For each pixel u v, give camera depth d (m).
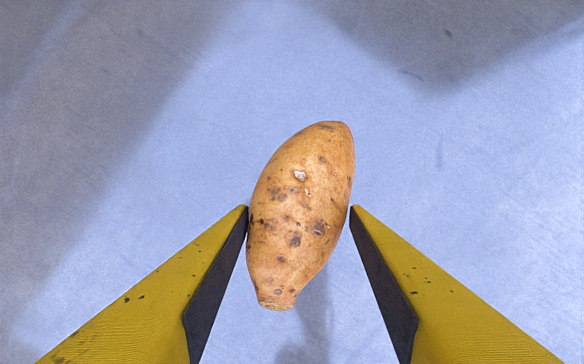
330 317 0.221
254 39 0.211
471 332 0.057
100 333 0.057
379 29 0.213
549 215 0.222
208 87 0.212
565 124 0.220
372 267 0.097
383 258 0.090
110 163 0.213
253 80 0.213
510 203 0.221
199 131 0.213
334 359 0.223
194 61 0.211
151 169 0.214
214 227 0.111
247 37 0.211
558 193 0.222
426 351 0.058
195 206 0.215
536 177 0.221
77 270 0.215
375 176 0.218
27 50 0.208
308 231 0.118
